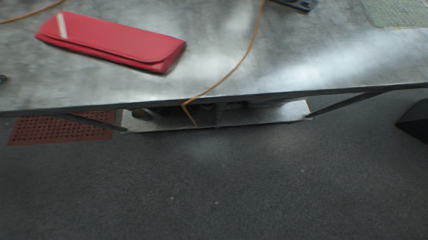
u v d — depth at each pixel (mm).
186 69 361
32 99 331
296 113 971
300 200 981
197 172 1052
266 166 1065
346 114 1218
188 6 456
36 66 368
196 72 357
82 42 354
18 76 356
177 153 1105
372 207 962
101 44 351
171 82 347
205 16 437
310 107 1245
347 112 1225
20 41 402
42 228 930
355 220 936
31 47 393
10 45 396
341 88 340
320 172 1047
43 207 975
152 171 1057
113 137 1156
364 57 372
